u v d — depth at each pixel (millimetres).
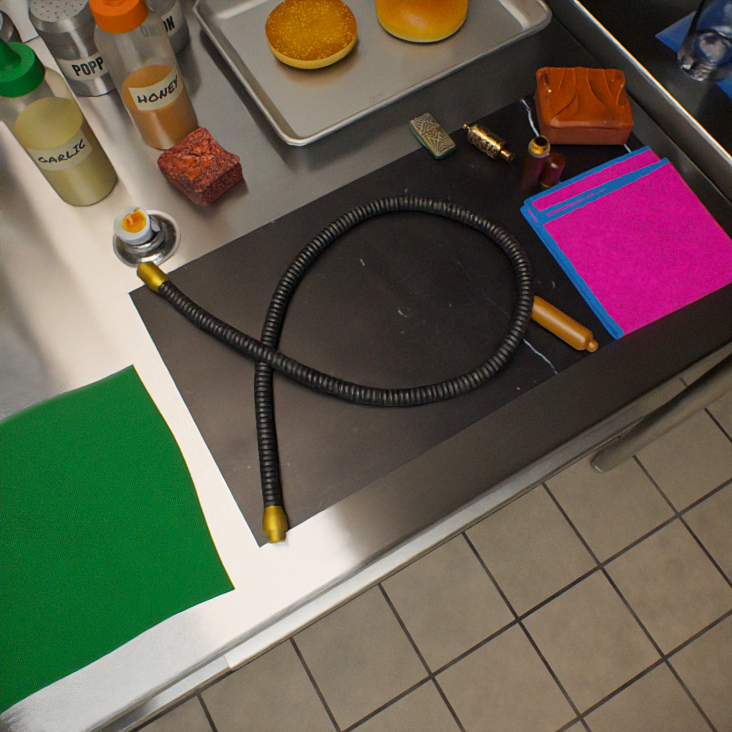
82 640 520
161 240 641
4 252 652
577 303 620
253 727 1302
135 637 520
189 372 601
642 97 754
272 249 646
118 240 652
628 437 1242
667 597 1376
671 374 594
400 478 564
